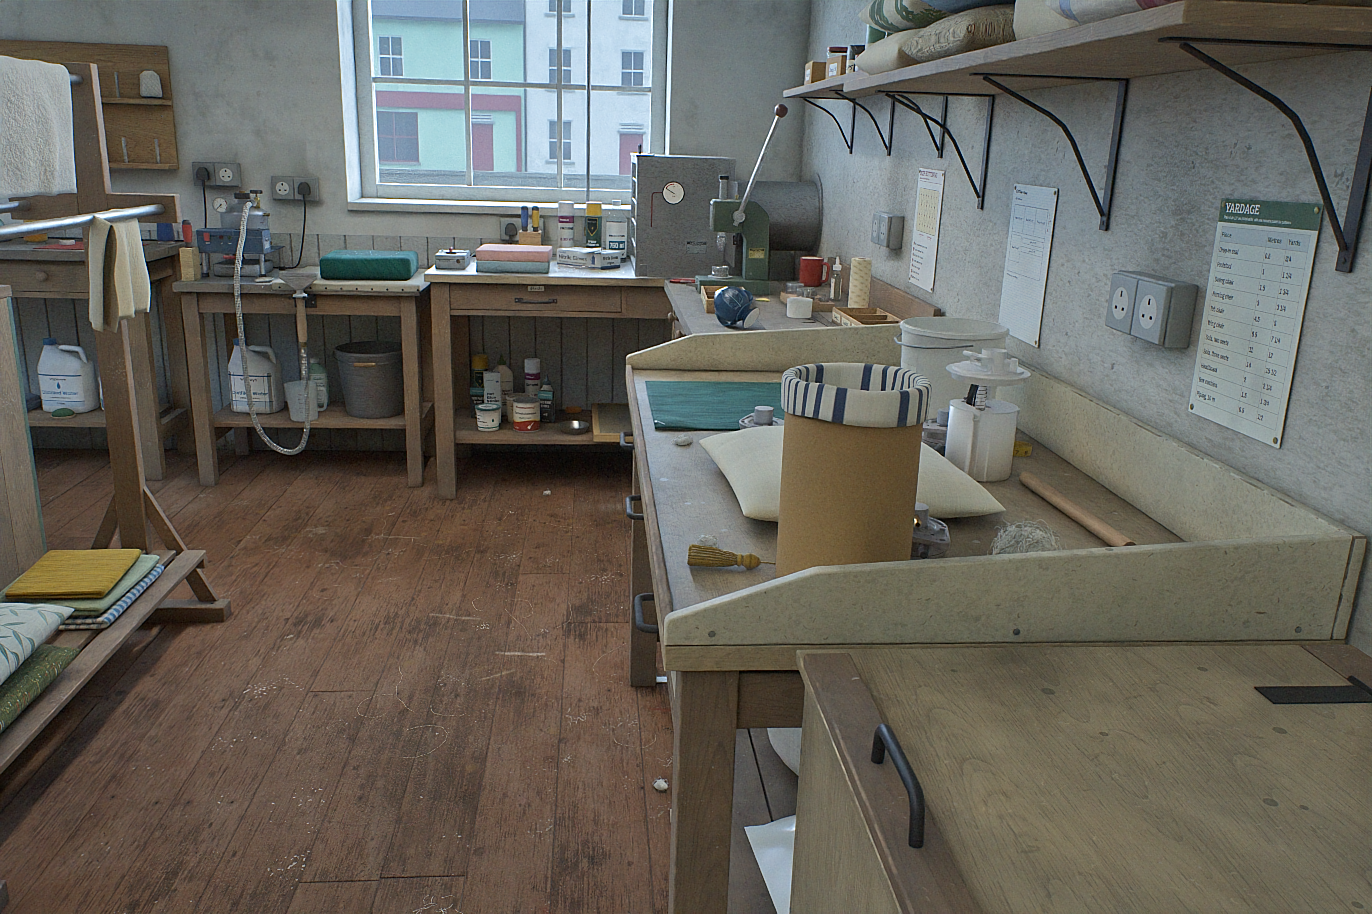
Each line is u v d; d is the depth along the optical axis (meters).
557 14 4.465
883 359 2.569
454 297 3.832
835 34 3.809
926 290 2.748
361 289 3.915
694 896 1.253
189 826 2.096
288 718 2.493
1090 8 1.259
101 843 2.037
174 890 1.918
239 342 3.905
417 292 3.937
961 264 2.488
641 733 2.478
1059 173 1.968
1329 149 1.246
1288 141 1.319
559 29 4.482
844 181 3.657
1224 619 1.182
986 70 1.641
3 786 2.202
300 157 4.269
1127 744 0.944
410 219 4.370
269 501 3.953
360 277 3.972
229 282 3.901
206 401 4.009
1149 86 1.651
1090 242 1.843
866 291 2.990
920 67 1.819
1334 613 1.191
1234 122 1.431
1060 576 1.151
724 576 1.327
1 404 2.816
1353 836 0.825
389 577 3.307
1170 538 1.510
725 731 1.194
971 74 1.701
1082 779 0.889
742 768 1.991
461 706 2.569
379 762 2.330
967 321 2.151
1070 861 0.785
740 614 1.133
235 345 4.202
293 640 2.877
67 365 4.174
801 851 1.128
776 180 4.444
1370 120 1.172
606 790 2.254
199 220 4.306
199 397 4.002
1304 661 1.113
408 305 3.968
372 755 2.355
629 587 3.292
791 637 1.146
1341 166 1.225
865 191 3.373
